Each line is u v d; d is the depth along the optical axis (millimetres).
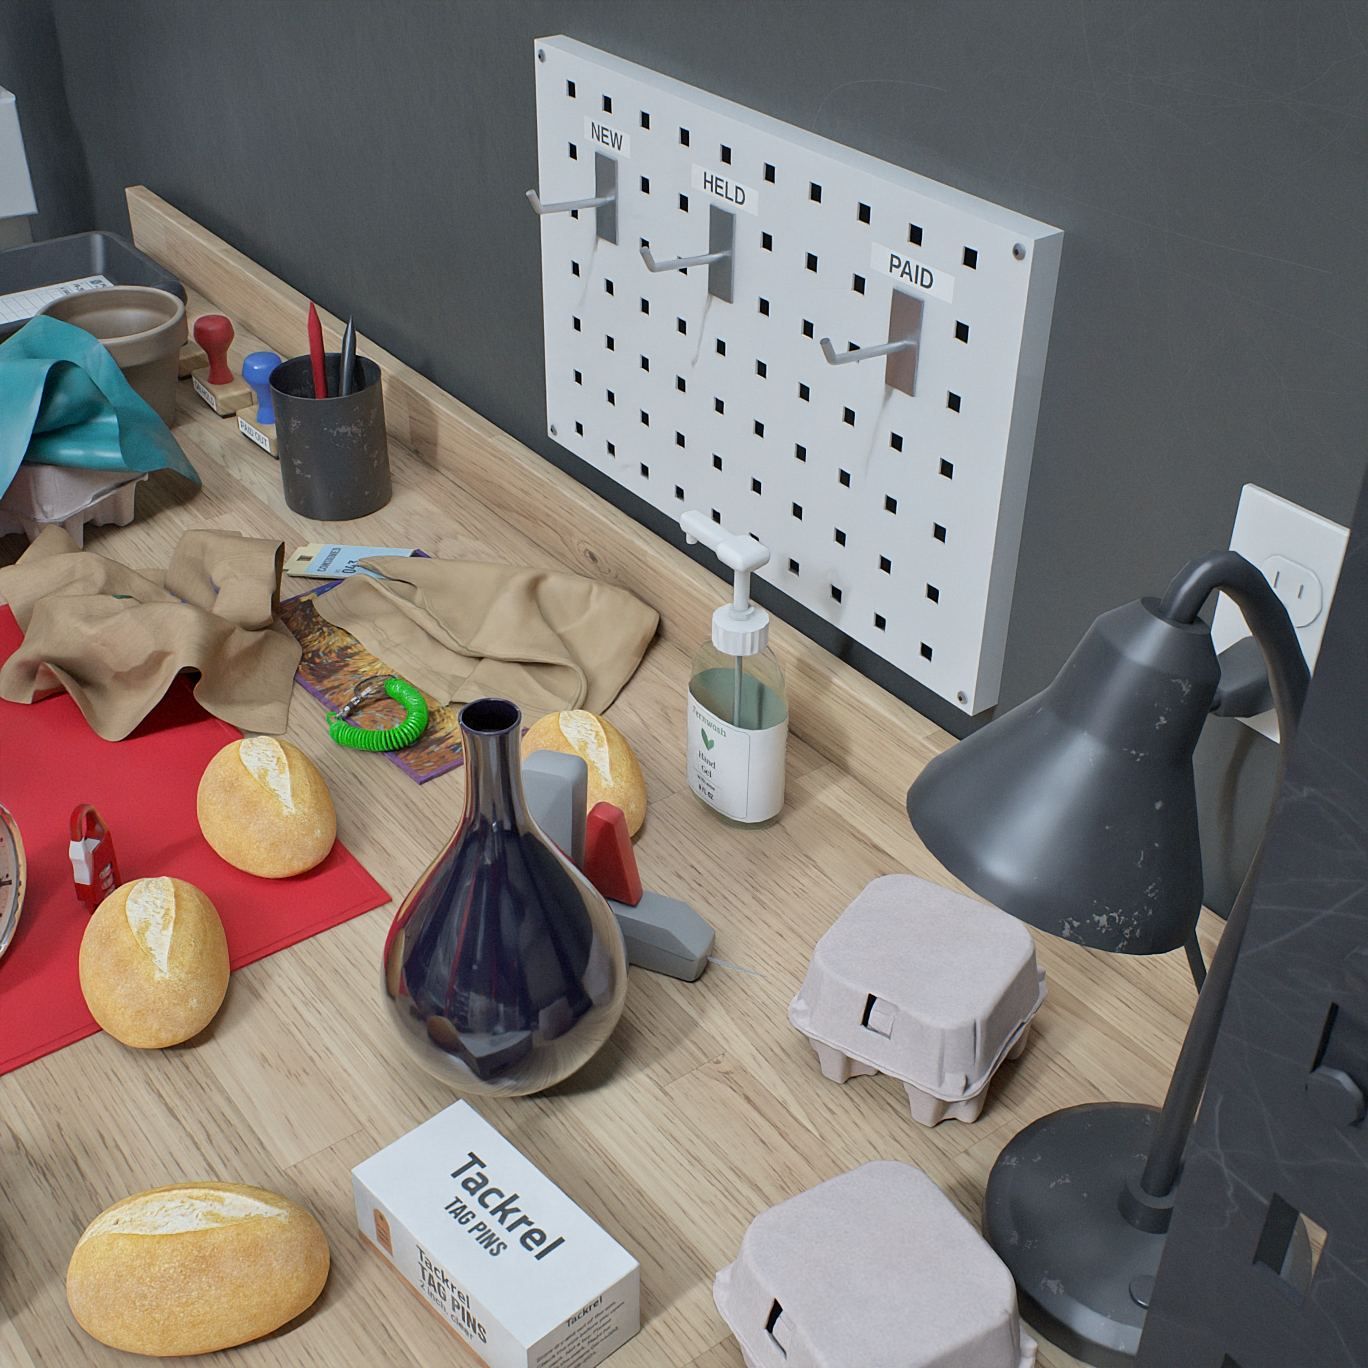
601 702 1111
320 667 1142
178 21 1564
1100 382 836
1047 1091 854
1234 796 856
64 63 1836
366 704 1108
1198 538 820
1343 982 232
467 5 1174
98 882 936
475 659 1147
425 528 1301
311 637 1171
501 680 1108
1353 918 227
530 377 1273
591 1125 833
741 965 923
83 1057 865
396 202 1348
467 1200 741
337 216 1439
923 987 810
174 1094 846
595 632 1154
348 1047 872
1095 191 800
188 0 1532
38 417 1210
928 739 989
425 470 1376
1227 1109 258
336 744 1079
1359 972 227
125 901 880
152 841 997
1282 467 769
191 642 1042
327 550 1265
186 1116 835
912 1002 802
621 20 1043
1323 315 727
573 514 1224
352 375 1304
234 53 1493
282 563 1157
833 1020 824
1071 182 810
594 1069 862
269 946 927
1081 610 898
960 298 864
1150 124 764
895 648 1000
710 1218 789
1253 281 749
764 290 987
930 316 886
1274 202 728
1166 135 759
